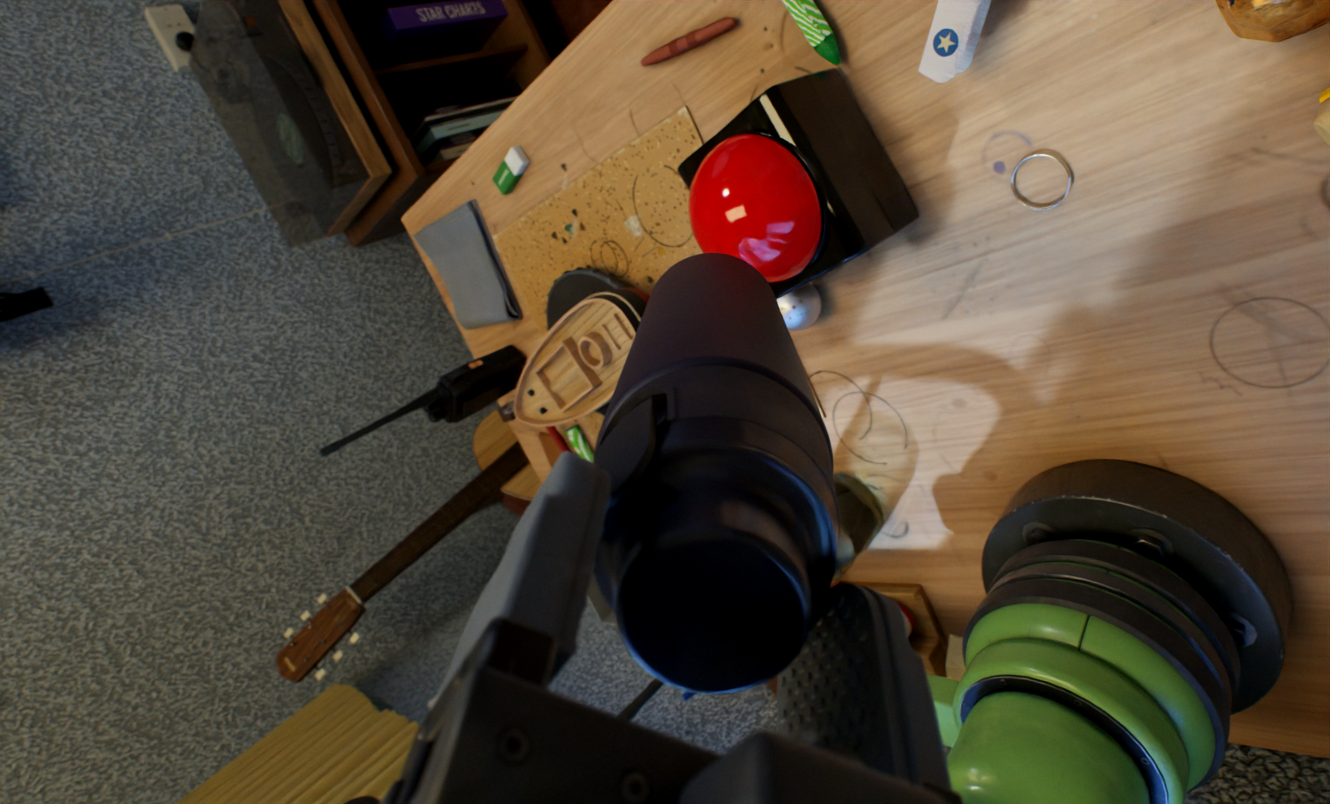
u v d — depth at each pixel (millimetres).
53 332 1312
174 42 1507
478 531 1741
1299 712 468
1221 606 425
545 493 136
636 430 174
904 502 617
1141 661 374
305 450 1538
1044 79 414
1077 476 478
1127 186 409
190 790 1305
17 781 1164
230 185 1548
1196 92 370
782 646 148
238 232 1540
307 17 1276
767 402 182
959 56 395
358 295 1675
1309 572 430
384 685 1421
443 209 911
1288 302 382
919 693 146
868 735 139
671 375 196
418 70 1415
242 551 1430
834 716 152
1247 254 385
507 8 1573
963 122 454
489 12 1546
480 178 829
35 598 1227
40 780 1183
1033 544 478
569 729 98
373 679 1476
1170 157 390
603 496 143
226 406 1463
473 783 87
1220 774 513
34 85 1364
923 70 410
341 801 936
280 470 1502
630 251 708
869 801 87
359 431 788
